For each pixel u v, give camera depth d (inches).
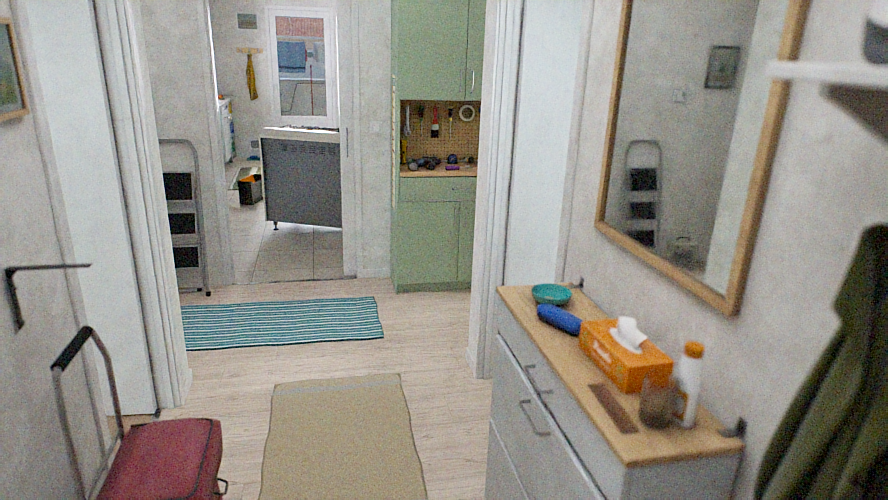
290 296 159.24
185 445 63.22
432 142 163.06
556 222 112.80
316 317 147.25
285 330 140.06
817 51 36.85
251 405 111.37
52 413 58.69
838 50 35.37
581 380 51.32
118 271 97.47
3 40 51.44
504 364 69.64
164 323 103.88
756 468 43.61
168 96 145.72
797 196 38.85
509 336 67.32
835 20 35.49
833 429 30.00
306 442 101.37
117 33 86.82
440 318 149.81
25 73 55.82
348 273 173.77
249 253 189.82
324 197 203.52
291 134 197.35
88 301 98.43
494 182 108.67
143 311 102.32
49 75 86.03
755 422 43.52
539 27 99.13
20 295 53.43
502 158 106.92
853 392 29.07
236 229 213.03
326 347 133.48
